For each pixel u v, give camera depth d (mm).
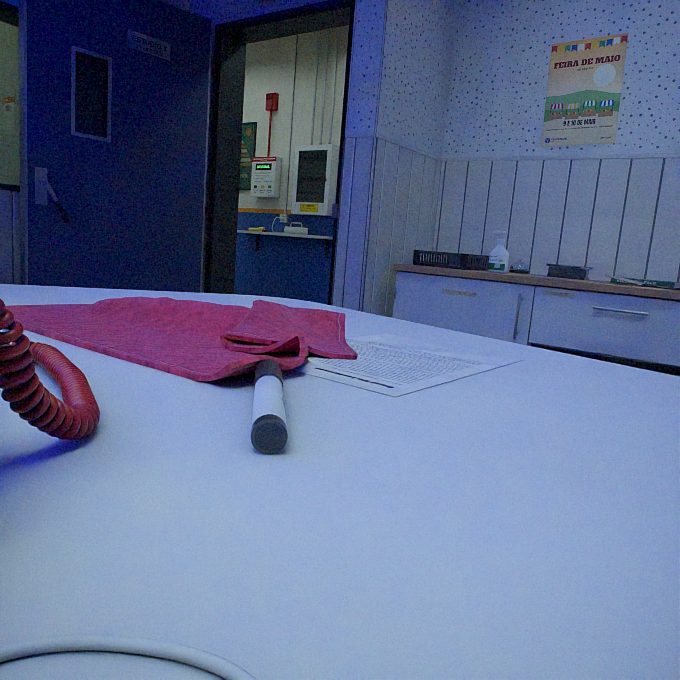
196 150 3503
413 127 2512
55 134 2892
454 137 2723
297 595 163
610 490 258
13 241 3039
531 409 387
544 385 465
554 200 2483
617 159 2328
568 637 154
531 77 2497
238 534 194
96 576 164
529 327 2135
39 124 2829
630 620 164
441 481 253
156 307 574
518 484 256
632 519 230
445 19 2589
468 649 146
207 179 3713
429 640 148
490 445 306
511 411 378
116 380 375
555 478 267
